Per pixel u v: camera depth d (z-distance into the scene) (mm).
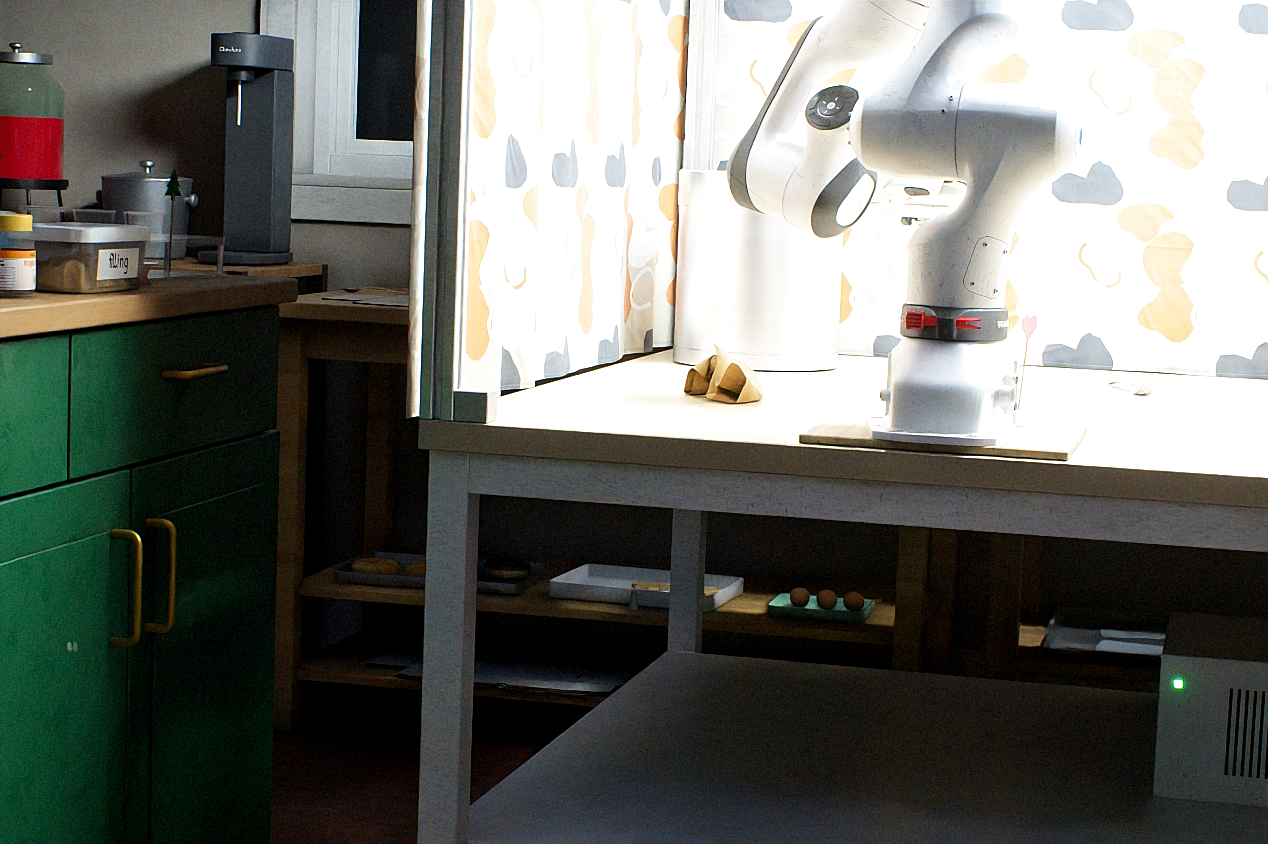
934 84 2713
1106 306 3863
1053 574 4566
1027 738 3486
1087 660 4038
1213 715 3158
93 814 2676
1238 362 3813
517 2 3091
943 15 2739
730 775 3209
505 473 2756
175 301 2776
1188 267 3830
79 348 2582
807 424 2875
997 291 2720
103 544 2658
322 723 4422
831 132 2984
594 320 3555
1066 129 2674
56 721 2576
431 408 2760
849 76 3934
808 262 3577
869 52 2979
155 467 2785
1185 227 3829
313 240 4846
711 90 3932
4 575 2445
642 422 2825
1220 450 2772
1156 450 2746
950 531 4518
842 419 2844
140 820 2806
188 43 4869
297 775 4050
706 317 3595
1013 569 4011
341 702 4595
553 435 2728
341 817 3806
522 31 3109
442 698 2799
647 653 4616
